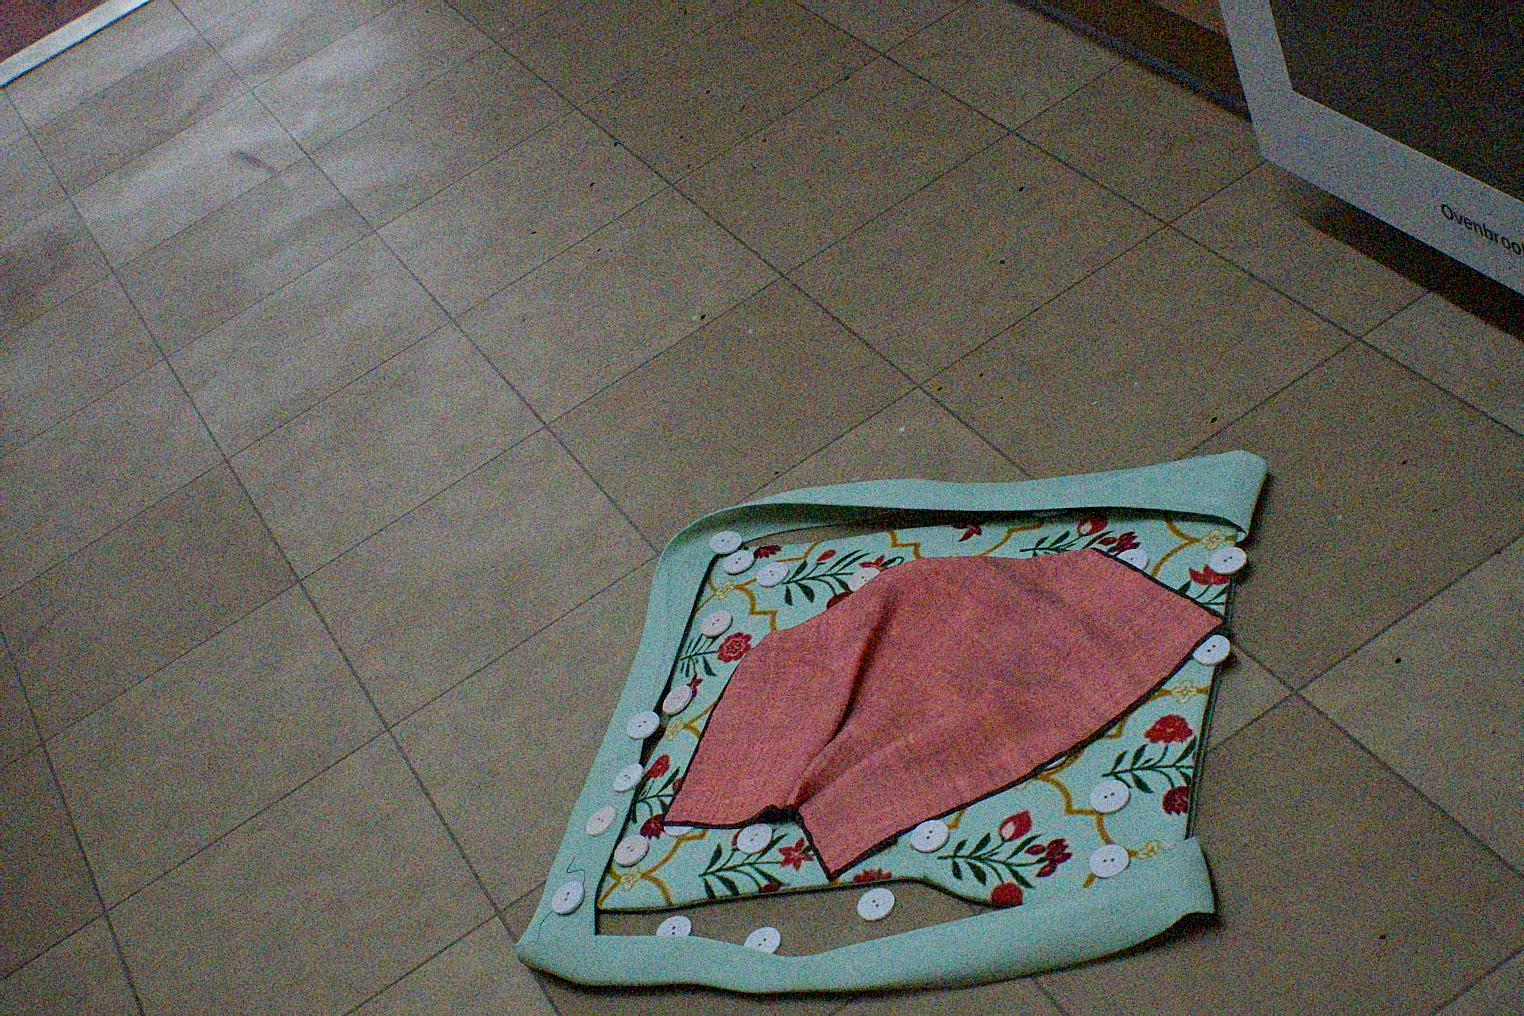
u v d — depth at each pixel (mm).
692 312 2100
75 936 1766
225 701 1919
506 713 1775
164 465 2241
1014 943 1400
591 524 1916
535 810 1682
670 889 1554
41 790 1921
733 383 1993
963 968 1408
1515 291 1712
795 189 2194
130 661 2013
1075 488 1689
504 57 2642
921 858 1490
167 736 1913
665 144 2352
